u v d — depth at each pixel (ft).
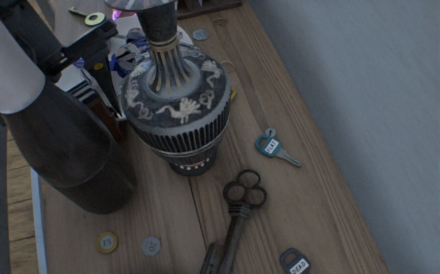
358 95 1.041
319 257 0.952
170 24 0.626
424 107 0.747
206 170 1.117
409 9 0.704
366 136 1.055
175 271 0.948
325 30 1.138
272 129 1.184
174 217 1.041
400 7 0.732
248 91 1.318
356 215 1.018
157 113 0.746
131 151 1.184
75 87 0.925
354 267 0.929
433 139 0.742
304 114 1.245
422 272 0.889
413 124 0.805
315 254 0.958
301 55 1.410
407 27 0.730
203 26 1.555
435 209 0.786
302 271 0.918
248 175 1.114
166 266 0.957
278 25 1.581
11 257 3.453
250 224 1.020
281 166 1.127
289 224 1.014
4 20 0.817
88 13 1.669
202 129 0.775
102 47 0.961
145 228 1.024
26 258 3.449
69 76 1.367
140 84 0.792
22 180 4.009
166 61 0.699
